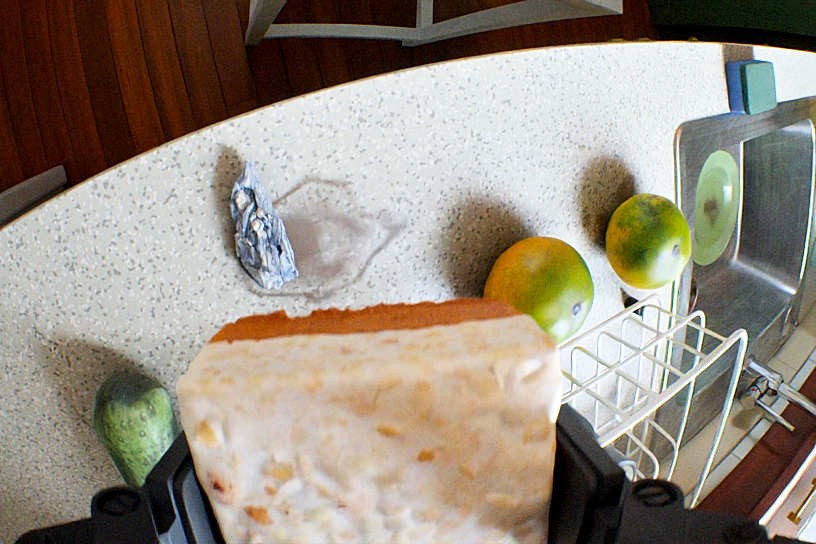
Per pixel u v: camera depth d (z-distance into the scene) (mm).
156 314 246
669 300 445
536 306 282
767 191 680
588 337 404
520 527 89
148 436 217
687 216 409
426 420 81
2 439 214
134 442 211
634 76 326
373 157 269
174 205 231
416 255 304
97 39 785
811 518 474
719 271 787
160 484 68
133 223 224
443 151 286
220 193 240
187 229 239
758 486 488
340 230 277
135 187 218
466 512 86
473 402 81
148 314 244
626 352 440
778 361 686
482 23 755
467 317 103
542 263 285
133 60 853
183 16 865
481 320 100
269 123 238
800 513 492
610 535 70
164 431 230
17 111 741
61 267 210
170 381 263
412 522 85
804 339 703
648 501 69
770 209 687
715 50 359
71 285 217
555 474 94
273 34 865
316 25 893
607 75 315
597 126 327
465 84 275
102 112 864
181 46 894
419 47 1134
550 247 292
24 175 810
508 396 82
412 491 83
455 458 83
